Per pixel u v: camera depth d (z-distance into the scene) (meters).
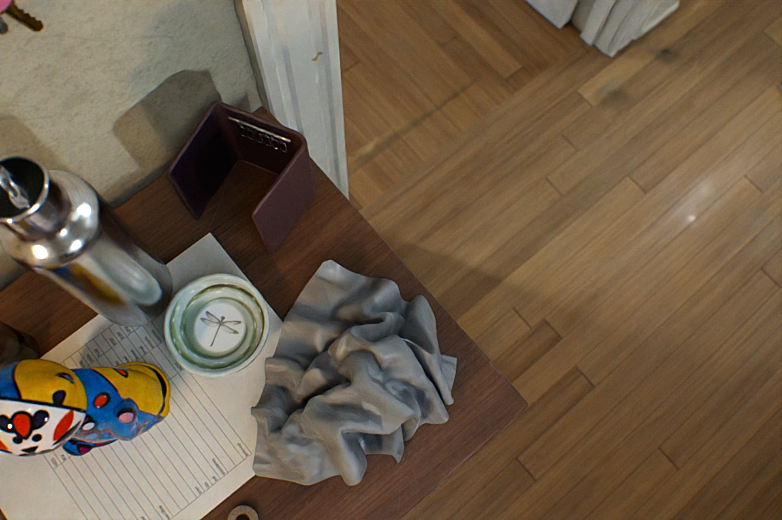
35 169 0.437
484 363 0.668
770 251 1.565
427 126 1.633
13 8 0.428
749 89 1.692
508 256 1.543
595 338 1.493
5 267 0.704
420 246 1.544
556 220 1.572
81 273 0.501
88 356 0.657
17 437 0.478
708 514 1.389
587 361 1.477
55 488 0.620
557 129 1.641
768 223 1.585
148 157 0.730
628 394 1.458
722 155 1.634
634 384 1.465
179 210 0.705
